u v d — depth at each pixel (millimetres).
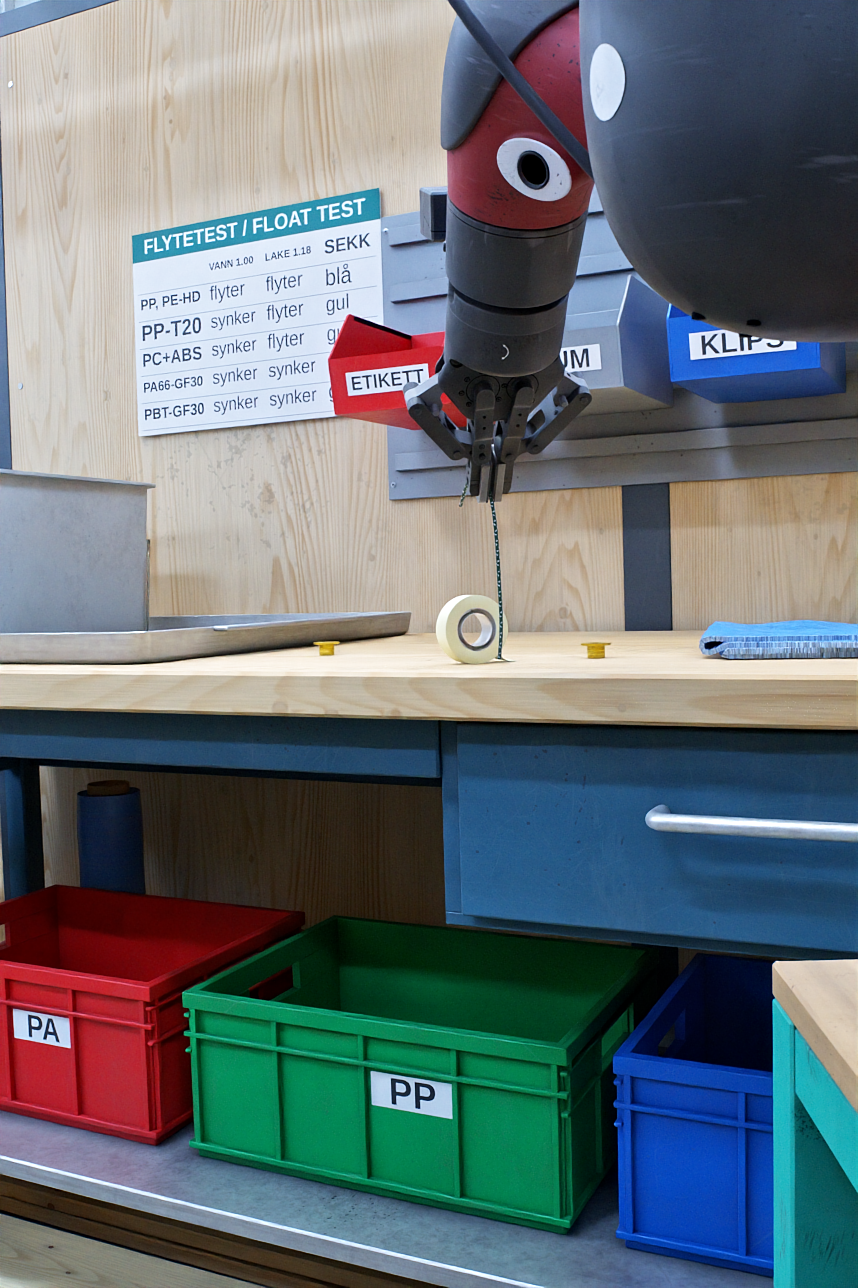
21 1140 1245
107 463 1854
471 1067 1064
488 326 727
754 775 819
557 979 1327
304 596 1714
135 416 1826
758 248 343
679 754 841
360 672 916
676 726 851
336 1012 1123
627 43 341
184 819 1826
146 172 1795
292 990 1362
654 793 850
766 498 1431
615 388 1283
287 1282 1406
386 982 1421
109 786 1664
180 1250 1473
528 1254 1007
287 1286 1406
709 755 832
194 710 981
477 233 683
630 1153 998
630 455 1493
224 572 1771
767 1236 958
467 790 913
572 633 1470
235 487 1755
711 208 341
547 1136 1036
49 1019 1277
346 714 920
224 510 1765
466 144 648
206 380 1759
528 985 1342
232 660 1115
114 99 1814
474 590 1600
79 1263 1404
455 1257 1006
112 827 1652
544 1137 1037
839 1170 504
